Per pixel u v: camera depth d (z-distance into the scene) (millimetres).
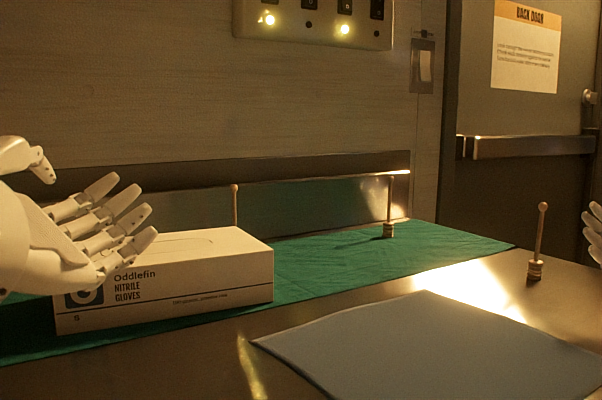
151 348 478
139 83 747
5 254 239
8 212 238
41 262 288
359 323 543
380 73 1008
